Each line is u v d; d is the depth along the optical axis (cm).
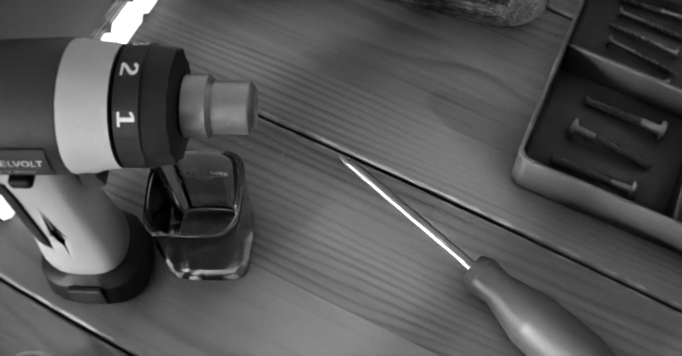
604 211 47.6
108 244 42.1
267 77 52.2
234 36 53.4
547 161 50.0
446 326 46.3
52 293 46.6
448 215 48.8
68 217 38.3
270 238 48.1
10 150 30.5
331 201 49.0
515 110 51.7
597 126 51.0
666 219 45.5
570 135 49.8
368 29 53.8
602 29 54.0
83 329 46.0
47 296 46.5
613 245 48.3
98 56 30.3
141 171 49.6
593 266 47.9
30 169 31.5
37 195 35.8
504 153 50.5
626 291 47.3
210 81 31.6
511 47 53.5
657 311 46.8
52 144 30.4
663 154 50.4
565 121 51.1
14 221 48.2
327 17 54.1
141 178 49.4
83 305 46.3
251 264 47.5
